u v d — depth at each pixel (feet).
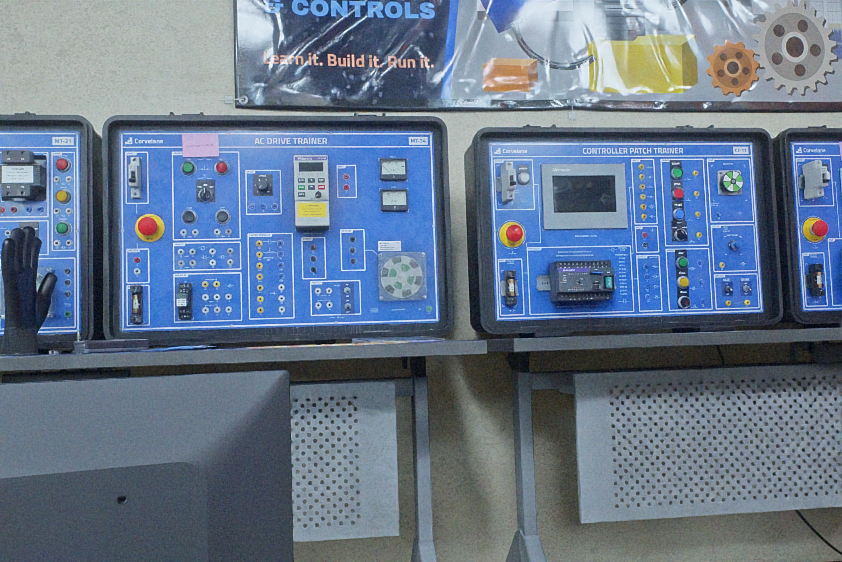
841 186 6.418
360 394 5.107
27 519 1.700
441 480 6.820
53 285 5.060
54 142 5.499
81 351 4.904
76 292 5.448
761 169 6.364
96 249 5.586
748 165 6.342
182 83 6.776
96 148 5.650
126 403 1.857
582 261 5.902
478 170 5.988
